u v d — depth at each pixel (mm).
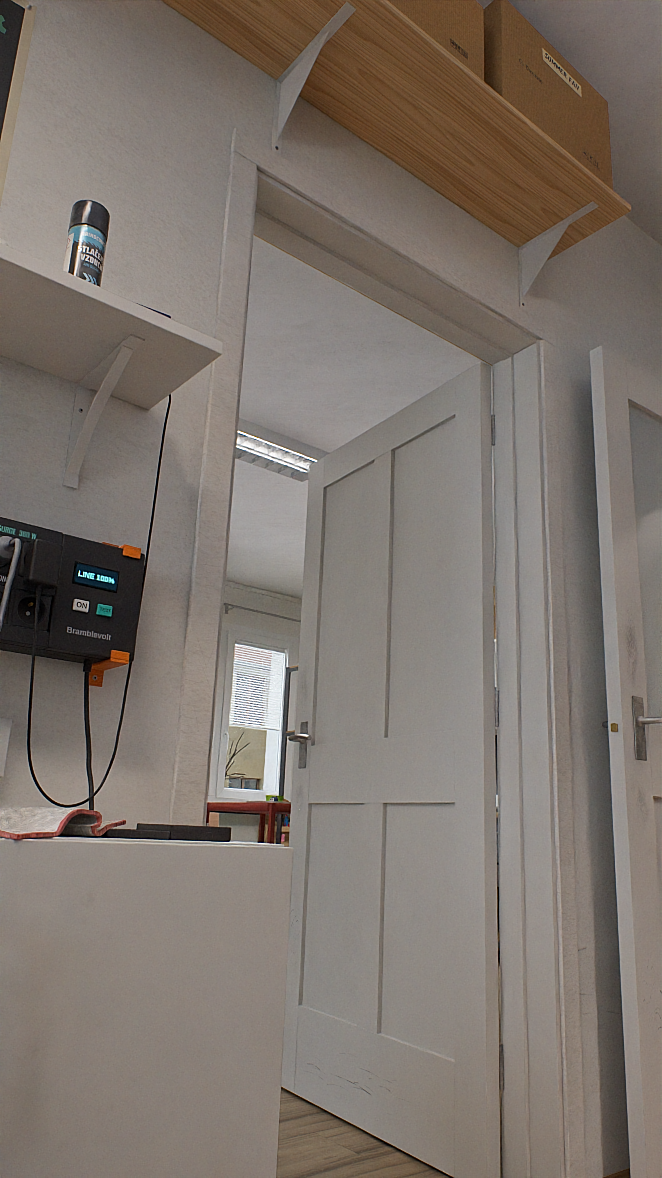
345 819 2487
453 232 2109
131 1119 755
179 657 1389
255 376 3794
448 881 2079
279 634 7187
